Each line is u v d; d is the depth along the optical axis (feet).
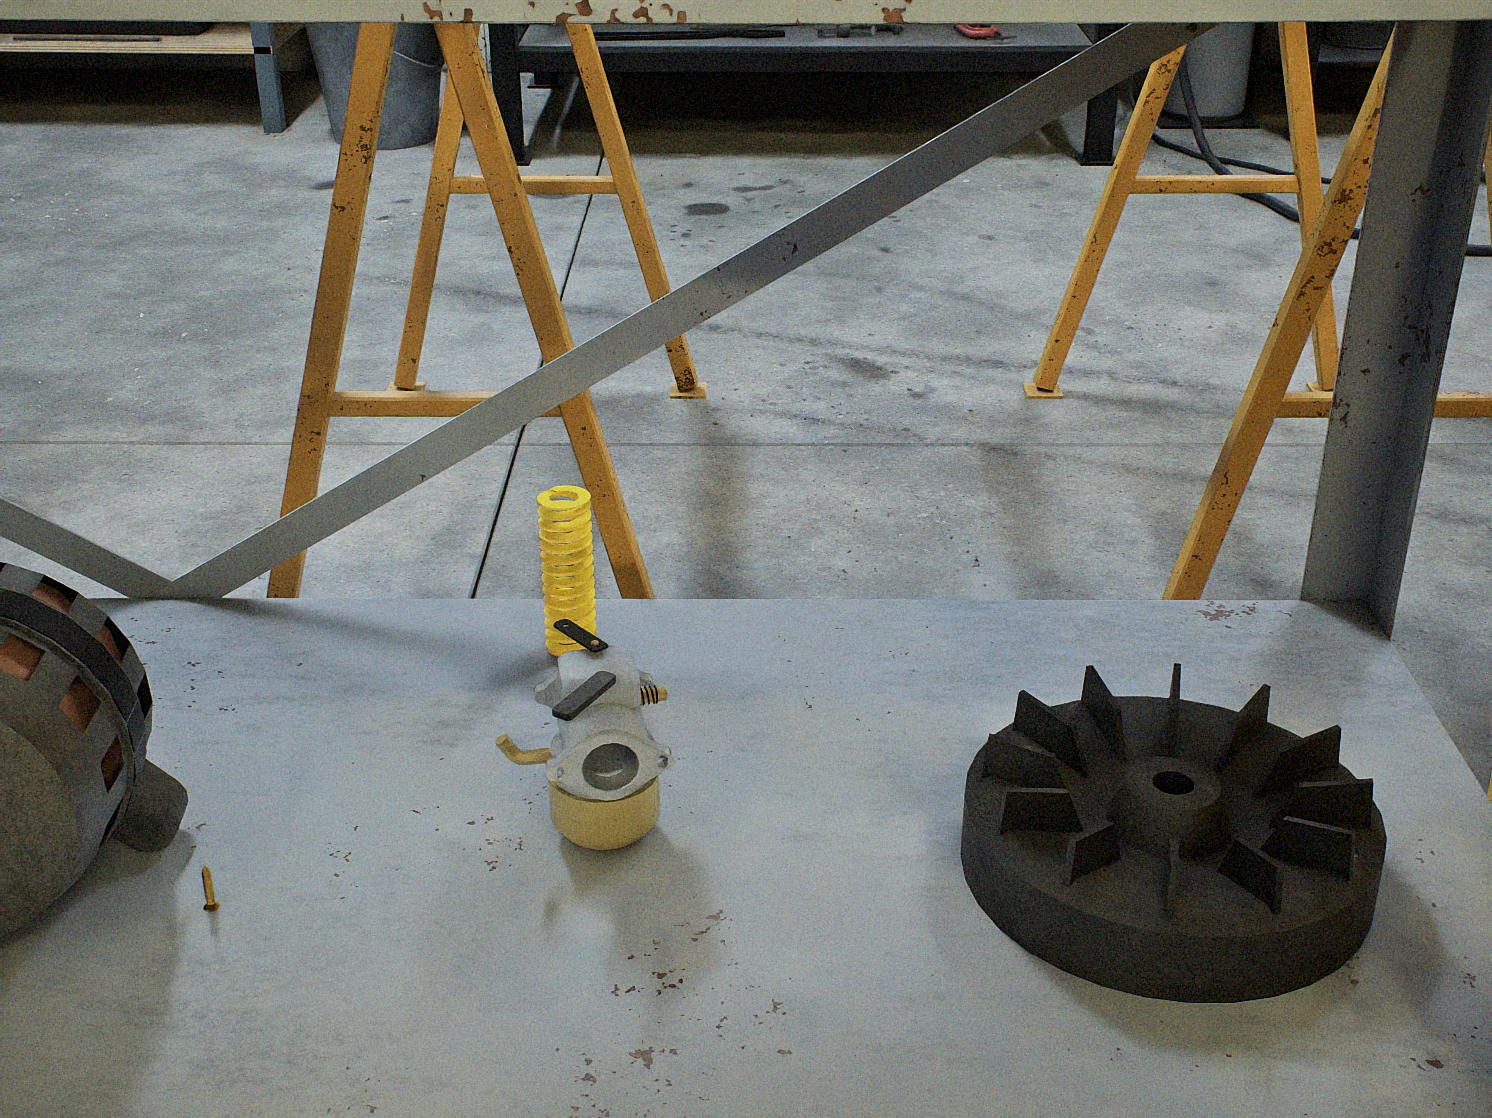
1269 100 13.326
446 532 7.022
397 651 2.843
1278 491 7.346
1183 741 2.442
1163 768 2.318
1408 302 2.755
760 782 2.520
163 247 10.224
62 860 2.116
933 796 2.489
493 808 2.465
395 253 10.138
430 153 12.049
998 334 8.978
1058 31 11.975
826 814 2.452
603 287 9.622
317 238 10.382
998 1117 1.956
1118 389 8.328
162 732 2.637
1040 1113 1.962
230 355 8.722
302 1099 1.982
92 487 7.389
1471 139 2.568
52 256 10.071
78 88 13.667
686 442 7.795
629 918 2.255
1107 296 9.480
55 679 2.117
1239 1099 1.982
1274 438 7.823
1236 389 8.324
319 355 5.511
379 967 2.175
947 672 2.784
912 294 9.517
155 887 2.314
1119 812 2.291
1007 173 11.603
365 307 9.337
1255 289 9.570
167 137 12.395
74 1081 2.010
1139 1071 2.019
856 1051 2.046
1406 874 2.337
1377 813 2.284
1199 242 10.299
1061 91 2.618
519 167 11.744
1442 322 2.669
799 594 6.569
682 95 13.533
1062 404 8.170
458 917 2.258
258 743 2.610
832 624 2.918
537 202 11.035
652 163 11.833
